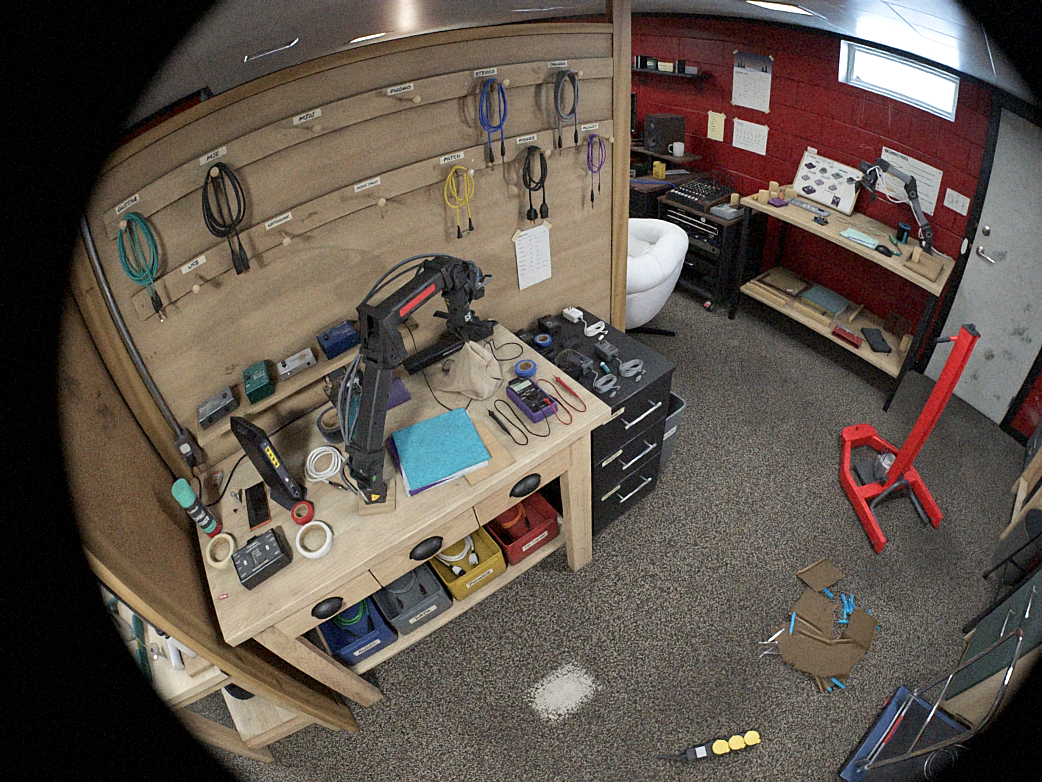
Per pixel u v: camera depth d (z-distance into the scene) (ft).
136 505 2.237
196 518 2.840
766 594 5.611
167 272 2.650
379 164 3.648
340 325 4.014
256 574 2.754
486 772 3.886
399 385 4.534
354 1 3.308
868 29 4.654
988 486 6.432
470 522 3.865
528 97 4.254
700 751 3.935
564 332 5.863
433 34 3.211
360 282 4.125
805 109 8.277
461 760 3.979
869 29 4.617
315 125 2.728
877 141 7.394
